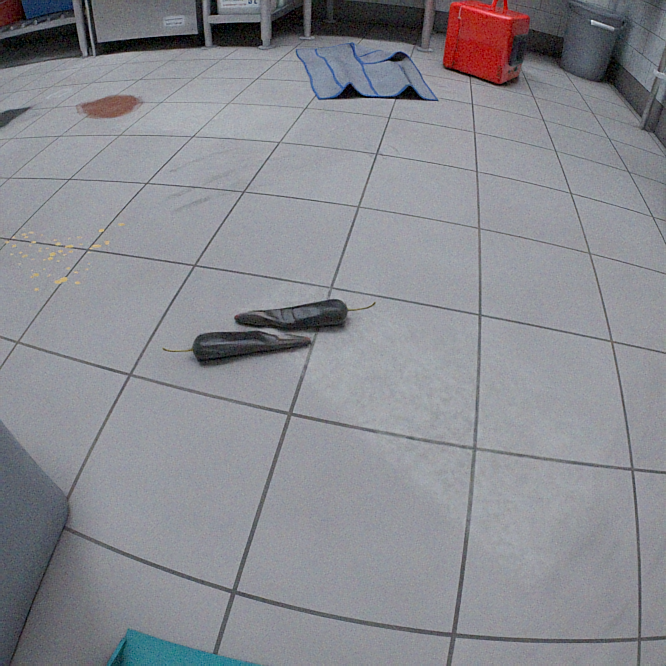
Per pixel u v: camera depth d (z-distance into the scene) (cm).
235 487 44.7
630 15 131.7
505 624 35.8
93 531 39.9
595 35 136.4
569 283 67.1
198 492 44.0
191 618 35.4
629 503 43.5
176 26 141.6
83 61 149.8
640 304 65.0
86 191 80.3
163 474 45.0
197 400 51.2
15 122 109.6
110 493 42.9
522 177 88.2
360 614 36.8
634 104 134.7
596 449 48.3
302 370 54.7
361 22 180.9
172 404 50.7
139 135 96.3
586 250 73.2
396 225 74.1
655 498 43.6
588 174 92.7
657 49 113.6
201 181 81.7
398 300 62.8
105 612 34.6
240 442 48.1
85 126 102.1
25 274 64.3
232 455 47.0
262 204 76.8
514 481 45.9
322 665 33.4
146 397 51.0
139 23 141.5
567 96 131.1
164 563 38.7
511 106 116.6
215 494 44.0
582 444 48.7
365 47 137.3
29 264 66.0
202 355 53.4
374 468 46.8
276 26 171.6
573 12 137.1
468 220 76.2
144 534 40.4
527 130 105.6
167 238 70.3
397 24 179.1
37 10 147.7
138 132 97.5
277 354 56.1
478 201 80.5
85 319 58.5
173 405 50.6
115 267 65.6
